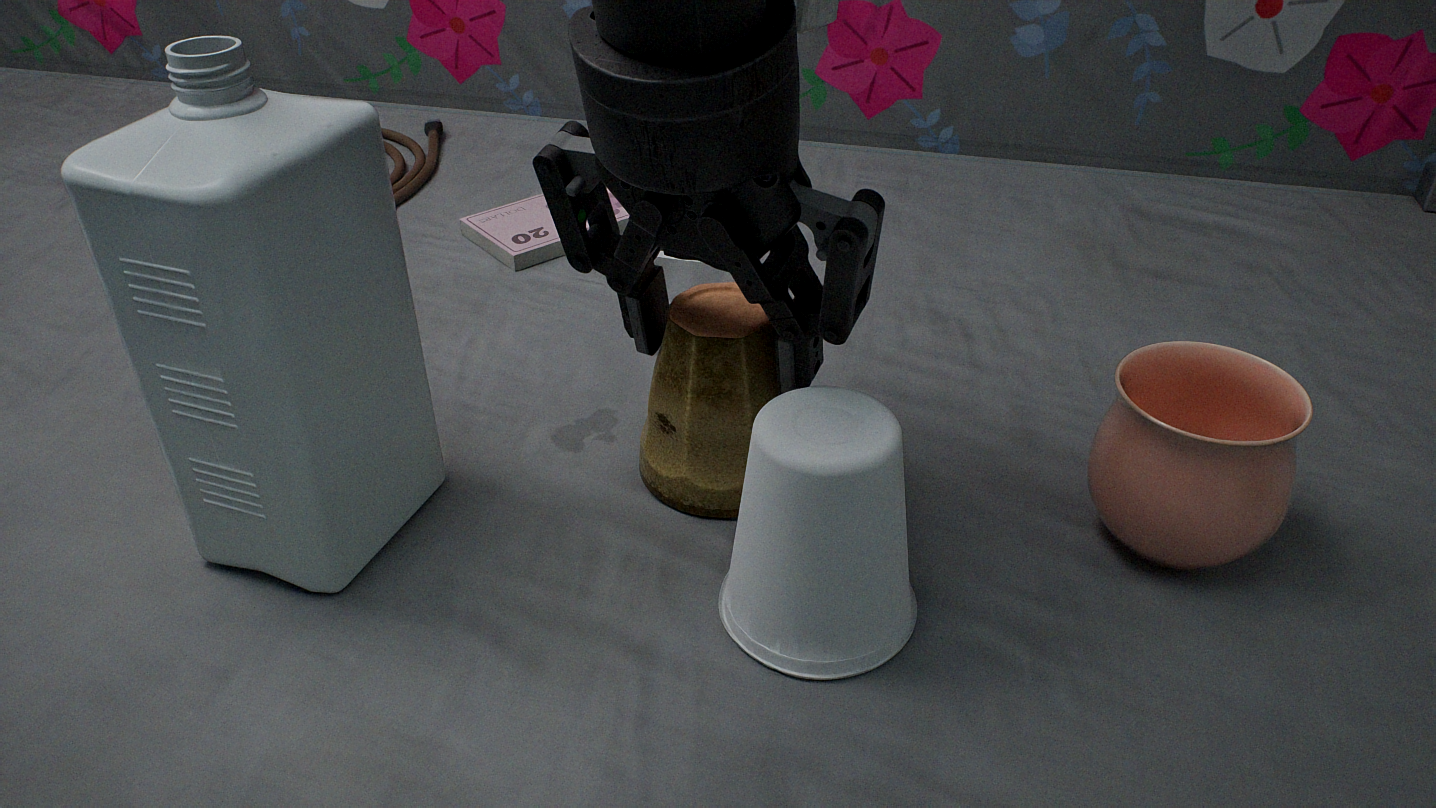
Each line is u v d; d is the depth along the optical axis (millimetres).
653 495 502
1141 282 671
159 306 381
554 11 862
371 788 372
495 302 652
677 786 373
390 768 379
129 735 391
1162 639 428
